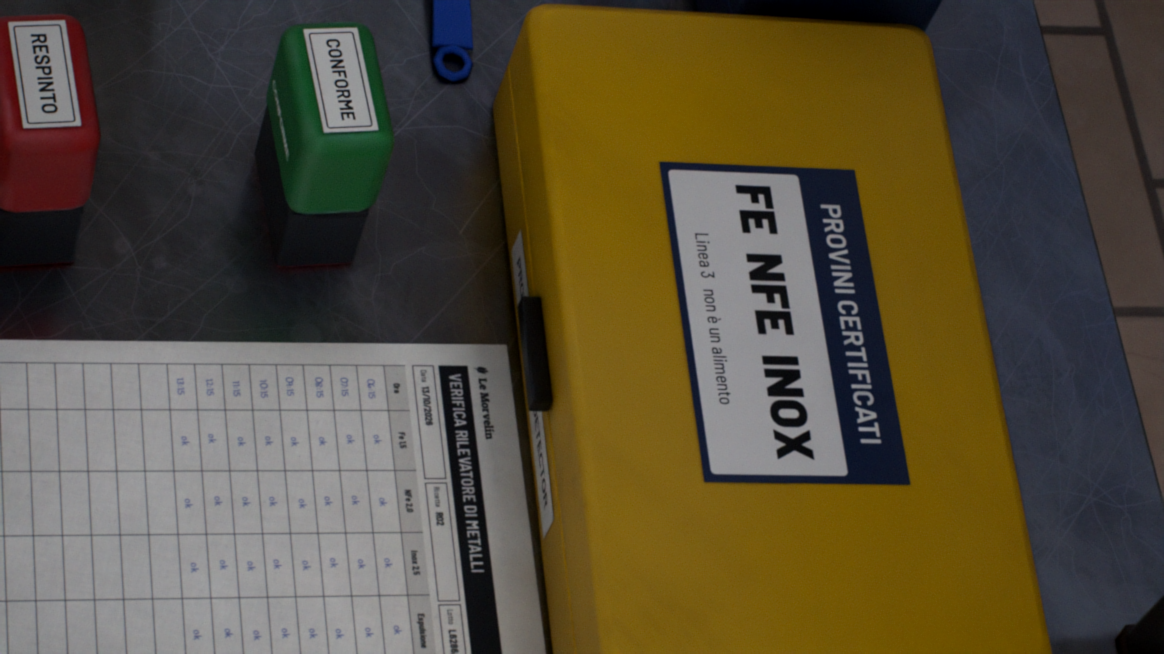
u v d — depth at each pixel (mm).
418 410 991
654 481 931
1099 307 1085
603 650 899
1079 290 1087
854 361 972
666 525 924
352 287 1009
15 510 937
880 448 958
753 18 1034
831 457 951
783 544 931
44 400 958
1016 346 1067
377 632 947
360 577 955
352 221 988
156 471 956
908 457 959
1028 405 1055
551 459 963
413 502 973
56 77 929
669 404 946
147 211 1004
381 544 963
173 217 1005
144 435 961
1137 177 2301
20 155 920
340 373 991
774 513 936
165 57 1037
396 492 974
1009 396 1055
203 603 937
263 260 1006
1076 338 1075
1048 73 1135
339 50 961
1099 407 1063
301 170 954
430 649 949
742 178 998
